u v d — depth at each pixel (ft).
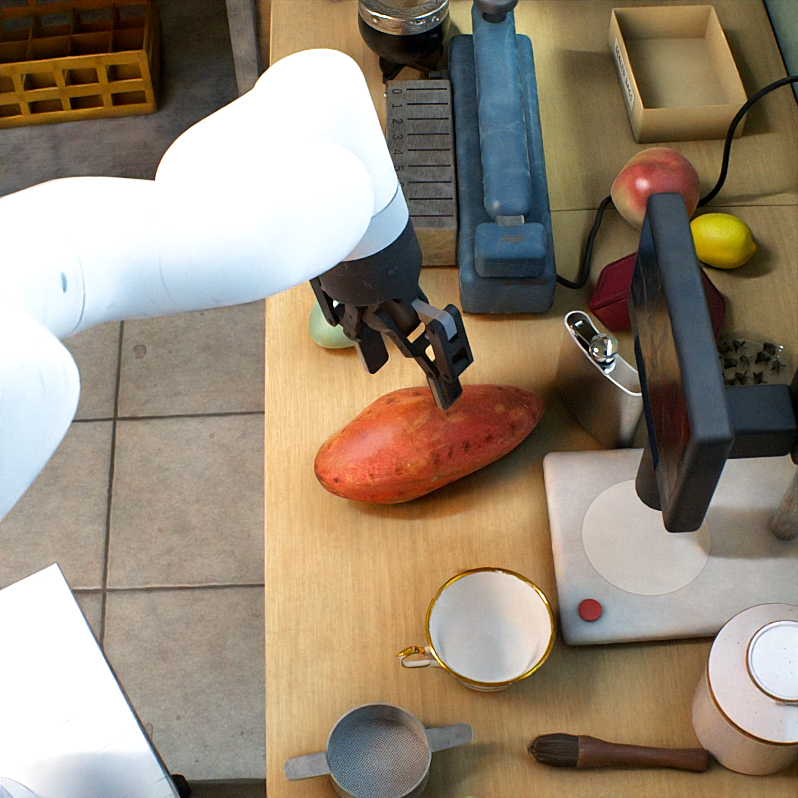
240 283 2.503
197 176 2.725
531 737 3.370
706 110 4.314
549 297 3.947
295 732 3.380
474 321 4.047
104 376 7.292
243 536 6.782
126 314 2.489
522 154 3.924
